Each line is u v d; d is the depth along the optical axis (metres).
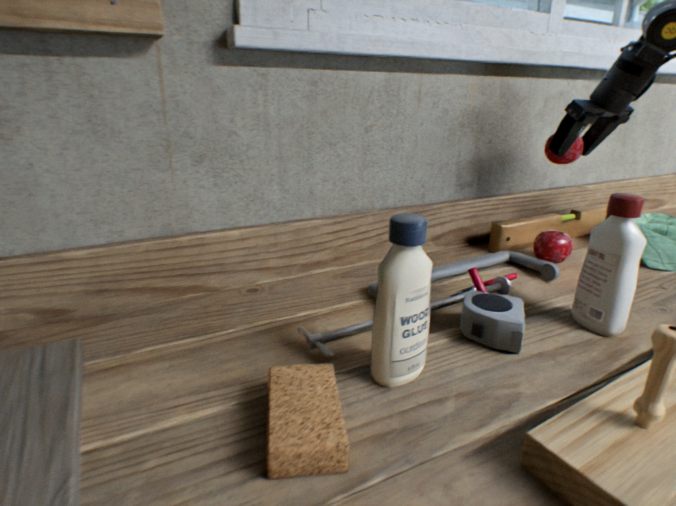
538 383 0.452
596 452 0.324
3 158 0.497
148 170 0.571
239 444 0.369
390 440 0.376
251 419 0.397
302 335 0.534
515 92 0.821
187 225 0.617
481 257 0.743
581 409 0.368
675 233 0.867
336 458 0.334
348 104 0.672
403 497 0.323
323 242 0.702
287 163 0.657
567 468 0.315
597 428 0.347
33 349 0.462
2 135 0.490
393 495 0.324
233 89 0.588
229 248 0.632
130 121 0.544
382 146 0.724
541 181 0.933
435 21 0.697
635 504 0.282
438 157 0.785
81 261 0.546
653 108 1.037
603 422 0.353
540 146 0.898
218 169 0.613
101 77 0.516
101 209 0.560
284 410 0.367
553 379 0.459
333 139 0.679
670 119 1.085
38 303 0.539
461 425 0.394
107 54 0.511
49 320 0.551
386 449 0.366
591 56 0.835
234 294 0.637
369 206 0.749
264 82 0.604
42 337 0.520
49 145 0.513
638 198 0.497
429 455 0.361
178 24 0.535
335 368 0.472
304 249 0.689
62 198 0.536
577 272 0.734
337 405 0.373
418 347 0.438
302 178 0.676
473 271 0.606
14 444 0.339
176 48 0.542
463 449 0.367
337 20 0.624
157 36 0.512
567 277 0.713
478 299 0.535
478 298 0.538
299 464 0.332
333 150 0.685
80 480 0.332
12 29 0.457
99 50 0.506
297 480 0.336
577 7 5.130
